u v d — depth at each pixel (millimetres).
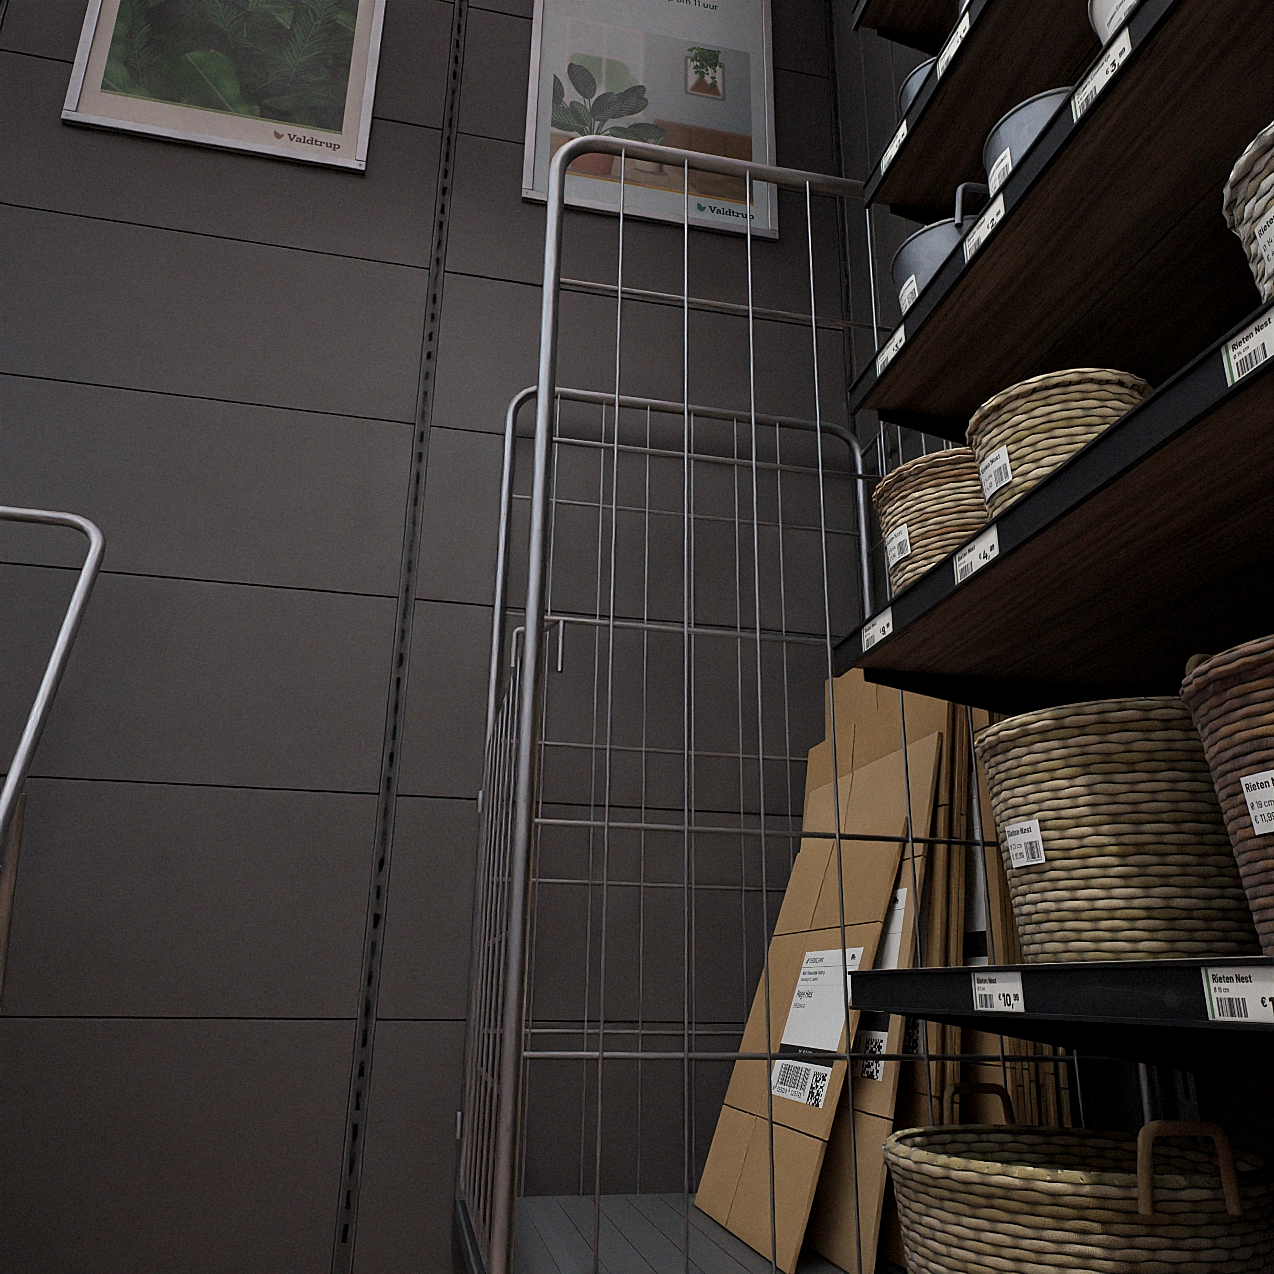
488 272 2372
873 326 1558
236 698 1956
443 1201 1765
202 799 1887
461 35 2571
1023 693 1264
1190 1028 1171
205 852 1860
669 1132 1874
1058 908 840
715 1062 1929
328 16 2498
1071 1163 993
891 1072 1319
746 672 2193
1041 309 1156
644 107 2616
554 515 2111
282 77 2414
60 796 1840
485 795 1888
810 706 2199
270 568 2048
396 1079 1809
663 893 2009
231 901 1844
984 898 1399
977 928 1407
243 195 2303
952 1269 795
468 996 1792
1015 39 1221
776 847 2086
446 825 1964
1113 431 750
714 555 2265
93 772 1864
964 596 1006
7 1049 1704
